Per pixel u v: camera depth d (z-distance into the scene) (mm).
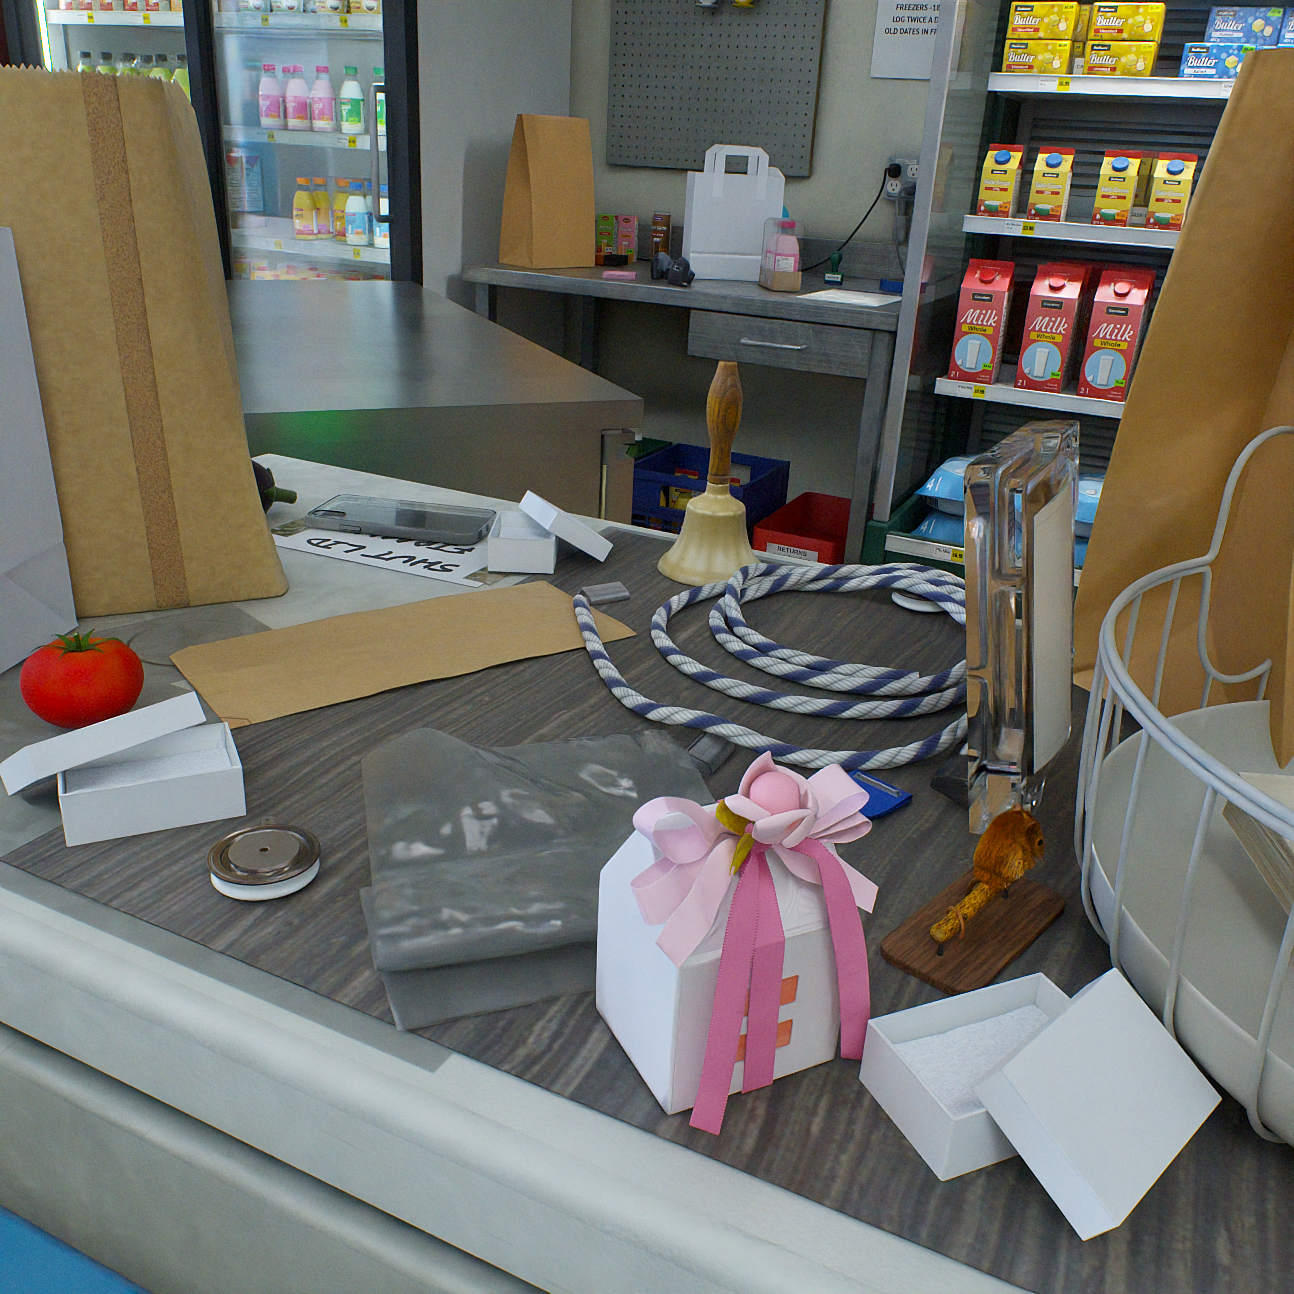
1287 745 621
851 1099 412
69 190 660
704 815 377
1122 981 417
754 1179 379
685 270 2709
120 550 755
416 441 1561
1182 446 630
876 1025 412
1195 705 664
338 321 2164
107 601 768
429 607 808
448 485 1602
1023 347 2438
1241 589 634
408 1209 414
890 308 2558
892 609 858
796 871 393
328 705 669
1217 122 2544
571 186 2928
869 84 2993
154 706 563
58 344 692
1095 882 471
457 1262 426
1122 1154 367
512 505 1053
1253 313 591
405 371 1755
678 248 3332
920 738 670
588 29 3264
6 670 692
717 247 2878
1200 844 380
